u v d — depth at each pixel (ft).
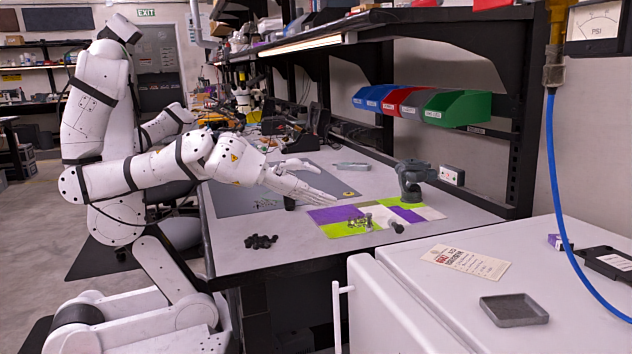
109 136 3.768
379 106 4.375
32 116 24.295
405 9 2.609
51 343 3.862
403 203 3.827
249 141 7.319
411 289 2.267
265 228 3.445
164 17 25.053
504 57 2.988
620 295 2.019
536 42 2.964
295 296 4.097
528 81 3.031
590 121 3.081
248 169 2.898
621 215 2.948
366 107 4.765
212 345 4.013
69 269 8.511
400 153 5.979
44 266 8.712
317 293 4.165
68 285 7.858
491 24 2.888
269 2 12.821
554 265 2.335
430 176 3.703
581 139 3.171
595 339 1.724
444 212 3.572
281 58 7.315
